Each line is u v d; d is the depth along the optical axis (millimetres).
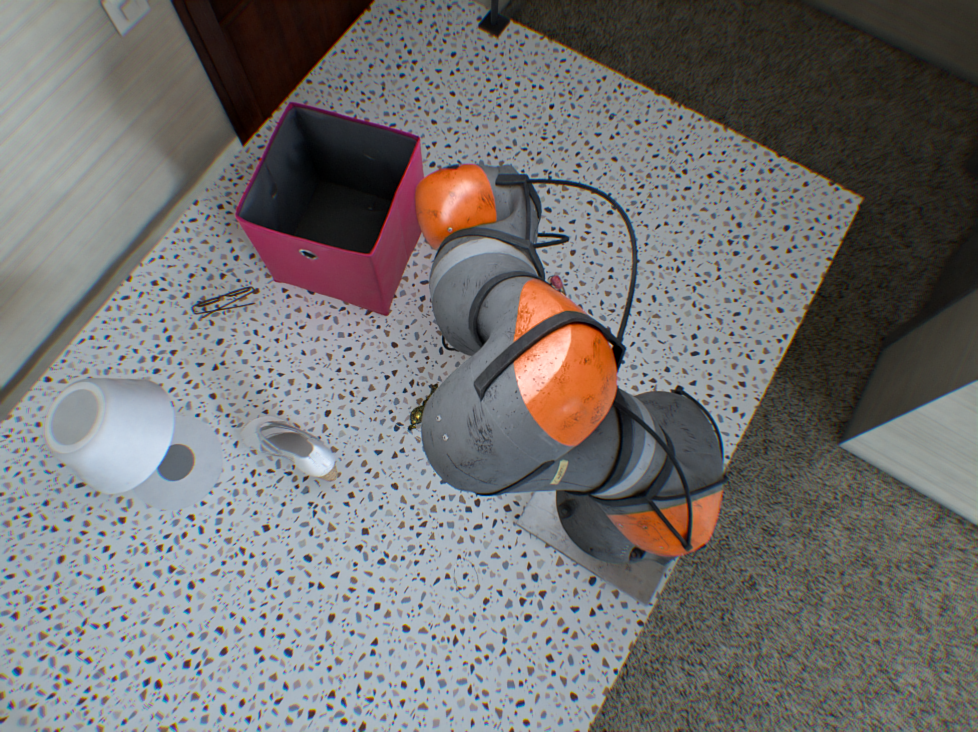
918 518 2232
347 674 1310
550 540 1383
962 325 1906
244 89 1690
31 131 1254
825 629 2118
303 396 1486
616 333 1544
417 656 1322
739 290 1582
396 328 1540
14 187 1284
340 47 1792
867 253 2544
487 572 1374
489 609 1352
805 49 2851
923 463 2101
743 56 2833
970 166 2644
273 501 1413
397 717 1287
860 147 2696
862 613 2134
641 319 1555
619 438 819
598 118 1731
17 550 1373
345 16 2309
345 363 1512
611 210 1645
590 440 808
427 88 1753
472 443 688
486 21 1811
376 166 1514
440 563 1379
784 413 2341
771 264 1605
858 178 2650
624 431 817
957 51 2739
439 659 1321
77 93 1297
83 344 1517
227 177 1660
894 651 2099
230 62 1599
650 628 2113
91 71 1298
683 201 1656
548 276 1587
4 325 1432
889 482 2269
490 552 1387
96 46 1279
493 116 1728
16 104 1201
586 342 680
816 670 2079
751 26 2886
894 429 2037
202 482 1406
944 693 2061
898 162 2677
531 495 1425
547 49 1799
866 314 2464
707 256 1609
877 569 2178
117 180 1497
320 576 1367
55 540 1381
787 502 2243
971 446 1889
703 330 1549
